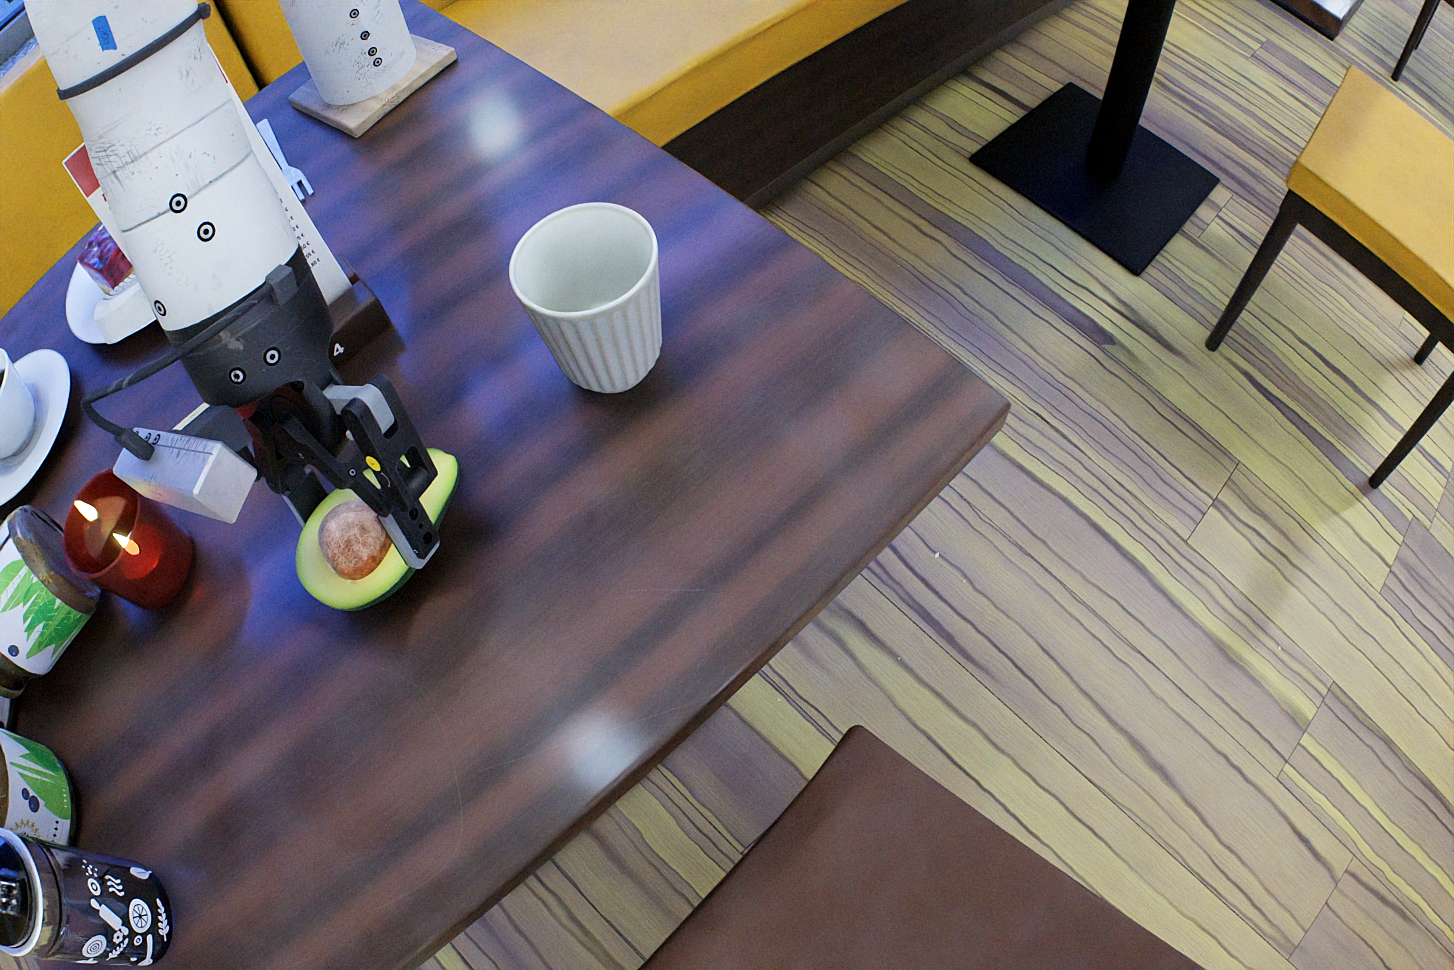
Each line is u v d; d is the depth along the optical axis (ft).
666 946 1.966
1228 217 4.918
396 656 1.397
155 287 0.965
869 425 1.547
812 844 2.072
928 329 4.596
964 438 1.524
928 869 2.018
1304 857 3.133
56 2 0.653
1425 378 4.277
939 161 5.194
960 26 4.950
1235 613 3.743
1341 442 4.119
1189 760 3.444
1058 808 3.418
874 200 5.054
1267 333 4.483
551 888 3.398
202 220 0.940
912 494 1.481
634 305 1.361
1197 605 3.783
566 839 1.289
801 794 2.137
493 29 3.763
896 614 3.893
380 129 2.051
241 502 1.015
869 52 4.490
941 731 3.629
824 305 1.675
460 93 2.088
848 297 1.681
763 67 3.828
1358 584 3.731
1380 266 3.114
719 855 3.441
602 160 1.909
